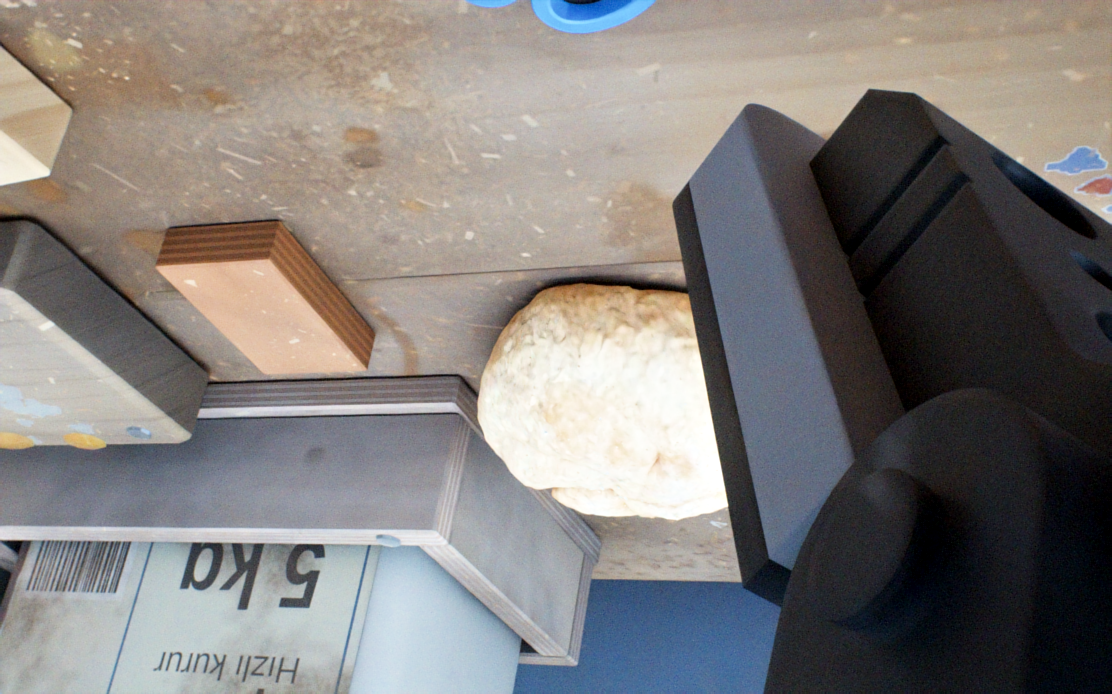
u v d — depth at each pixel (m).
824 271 0.068
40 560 0.582
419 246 0.459
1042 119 0.363
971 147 0.072
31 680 0.556
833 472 0.055
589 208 0.426
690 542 0.640
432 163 0.418
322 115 0.406
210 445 0.561
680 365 0.440
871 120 0.077
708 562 0.657
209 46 0.387
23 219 0.479
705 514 0.610
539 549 0.589
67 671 0.552
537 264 0.458
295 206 0.449
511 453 0.479
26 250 0.472
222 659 0.531
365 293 0.490
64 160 0.446
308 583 0.534
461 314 0.493
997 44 0.342
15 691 0.556
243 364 0.552
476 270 0.466
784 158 0.079
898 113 0.075
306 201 0.446
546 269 0.464
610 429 0.447
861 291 0.069
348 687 0.509
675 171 0.404
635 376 0.441
